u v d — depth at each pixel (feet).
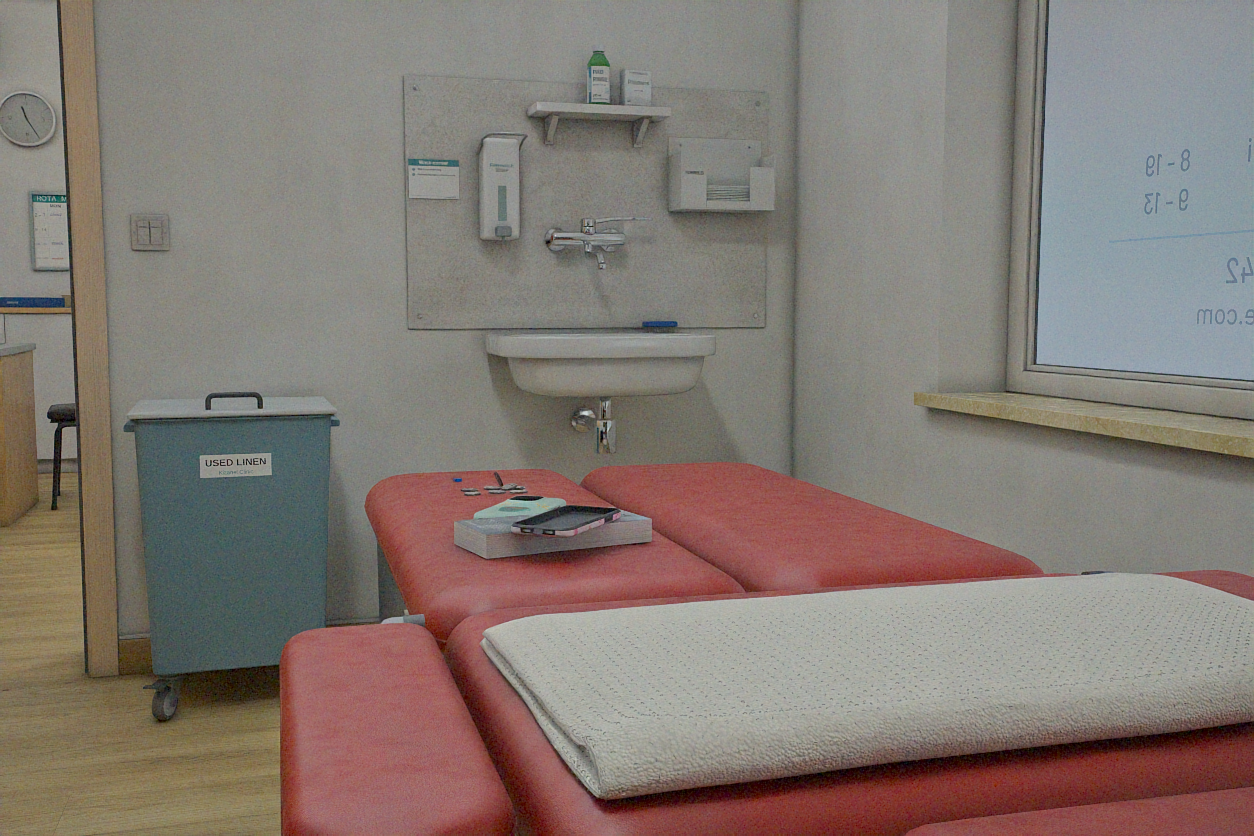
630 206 11.135
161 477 8.979
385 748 2.594
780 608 3.479
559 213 10.969
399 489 6.292
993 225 9.173
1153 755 2.607
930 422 9.280
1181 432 6.562
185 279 10.214
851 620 3.369
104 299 10.029
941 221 9.064
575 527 4.467
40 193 23.346
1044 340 8.977
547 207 10.936
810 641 3.162
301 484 9.281
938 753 2.499
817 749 2.421
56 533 16.660
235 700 9.654
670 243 11.265
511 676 3.082
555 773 2.530
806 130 11.307
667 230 11.247
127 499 10.242
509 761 2.743
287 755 2.655
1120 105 8.135
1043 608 3.506
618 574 4.294
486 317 10.876
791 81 11.464
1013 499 8.262
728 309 11.468
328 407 9.326
